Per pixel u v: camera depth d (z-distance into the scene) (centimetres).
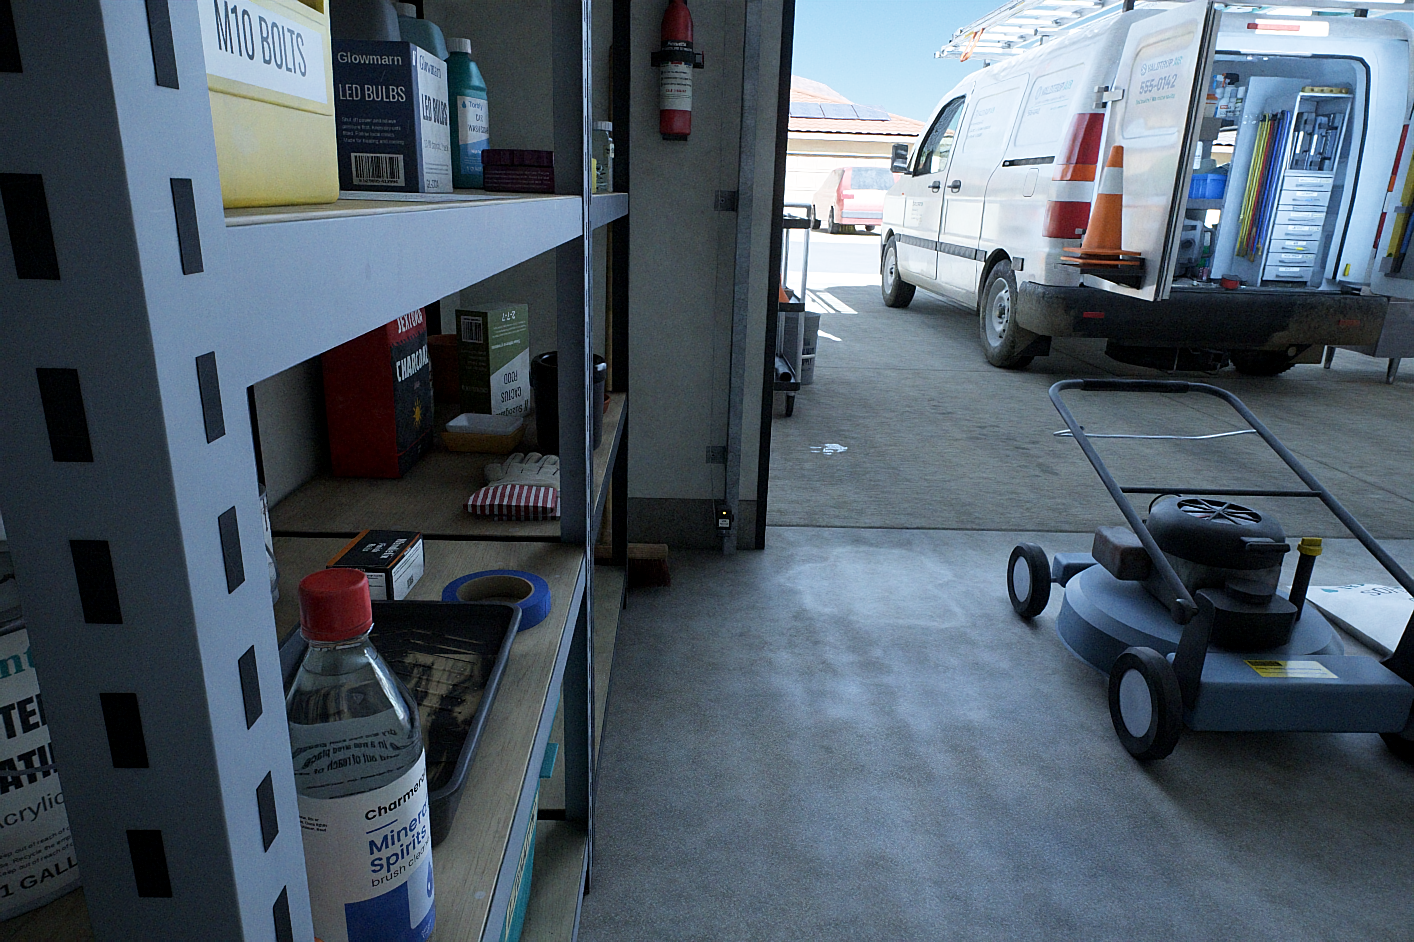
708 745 165.6
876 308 819.3
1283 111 468.0
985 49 652.6
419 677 77.7
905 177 774.0
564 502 115.5
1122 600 192.6
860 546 262.0
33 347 18.4
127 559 19.8
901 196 780.1
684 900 129.3
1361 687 159.6
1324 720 160.9
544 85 218.6
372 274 32.3
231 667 22.1
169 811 21.8
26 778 54.2
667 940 122.3
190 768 21.5
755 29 206.1
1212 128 378.2
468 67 138.5
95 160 17.3
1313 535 283.7
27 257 17.8
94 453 19.1
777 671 192.0
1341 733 176.3
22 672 52.9
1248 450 380.6
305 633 45.7
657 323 236.8
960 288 615.7
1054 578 220.4
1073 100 458.2
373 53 71.3
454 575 106.0
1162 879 136.5
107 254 17.8
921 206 715.2
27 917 55.6
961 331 694.8
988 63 660.1
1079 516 293.4
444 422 173.1
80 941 54.0
